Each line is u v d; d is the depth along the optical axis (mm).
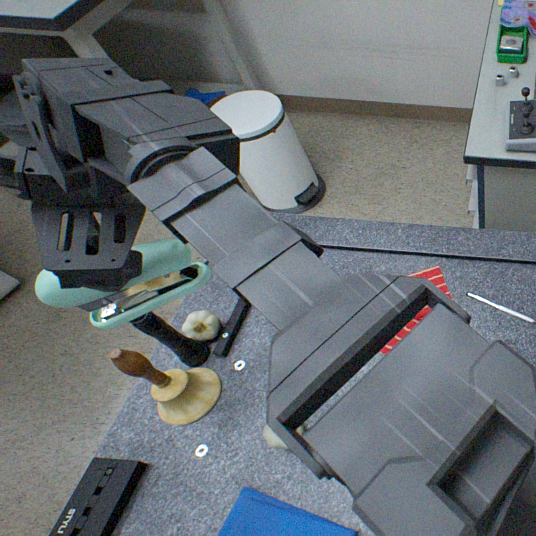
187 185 249
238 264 234
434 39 1897
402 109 2208
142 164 248
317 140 2147
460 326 229
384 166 2060
